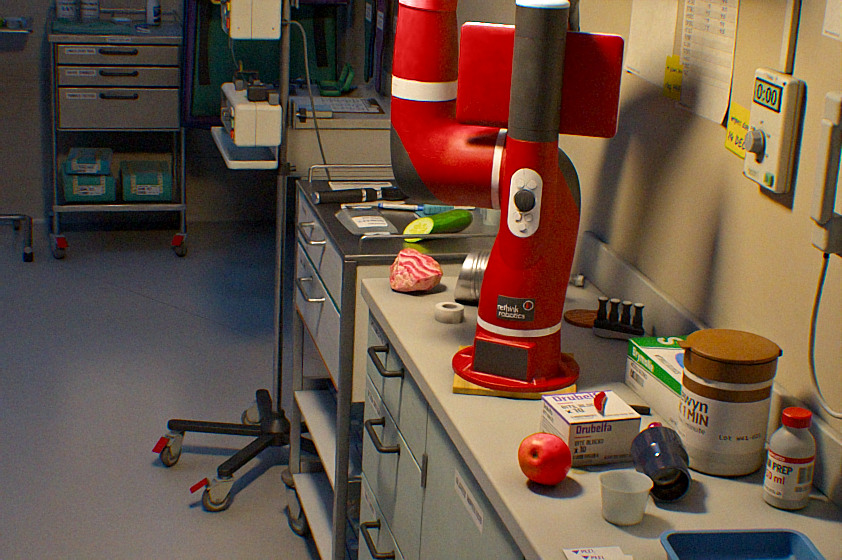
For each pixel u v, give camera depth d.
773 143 2.206
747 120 2.350
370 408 2.949
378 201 3.438
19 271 5.757
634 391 2.448
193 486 3.897
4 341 5.030
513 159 2.343
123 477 4.090
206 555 3.698
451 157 2.417
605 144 2.957
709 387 2.113
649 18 2.723
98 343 5.062
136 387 4.709
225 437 4.381
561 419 2.156
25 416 4.446
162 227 6.445
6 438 4.290
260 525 3.866
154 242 6.225
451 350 2.585
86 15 5.996
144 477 4.097
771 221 2.283
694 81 2.539
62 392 4.637
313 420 3.564
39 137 6.307
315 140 4.410
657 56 2.691
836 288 2.099
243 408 4.595
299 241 3.585
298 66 5.251
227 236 6.369
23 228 6.314
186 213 6.561
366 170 4.478
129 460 4.195
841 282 2.085
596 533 1.957
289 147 4.397
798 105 2.175
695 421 2.140
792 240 2.220
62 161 6.361
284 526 3.868
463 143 2.420
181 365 4.910
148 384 4.738
